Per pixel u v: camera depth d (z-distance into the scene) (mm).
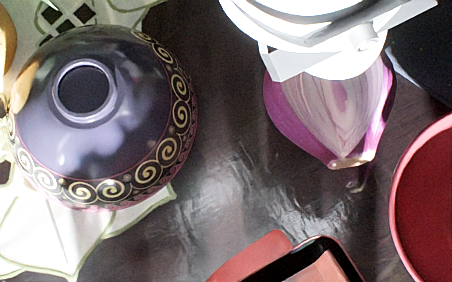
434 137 530
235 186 583
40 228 589
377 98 529
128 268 577
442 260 540
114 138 551
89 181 562
